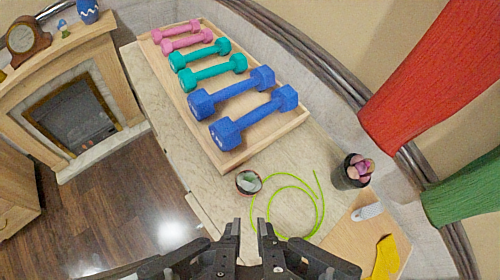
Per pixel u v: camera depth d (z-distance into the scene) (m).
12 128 0.442
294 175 0.430
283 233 0.365
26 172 0.672
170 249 0.922
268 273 0.076
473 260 0.200
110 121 1.065
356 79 0.381
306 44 0.429
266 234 0.132
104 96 0.866
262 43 0.578
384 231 0.401
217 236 0.339
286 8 0.429
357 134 0.463
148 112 0.439
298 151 0.472
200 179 0.388
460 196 0.194
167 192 1.084
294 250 0.111
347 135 0.494
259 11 0.481
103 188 0.983
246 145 0.437
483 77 0.115
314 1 0.358
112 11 0.675
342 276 0.077
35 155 0.653
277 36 0.487
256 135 0.455
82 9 0.456
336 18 0.344
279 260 0.090
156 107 0.451
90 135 0.982
